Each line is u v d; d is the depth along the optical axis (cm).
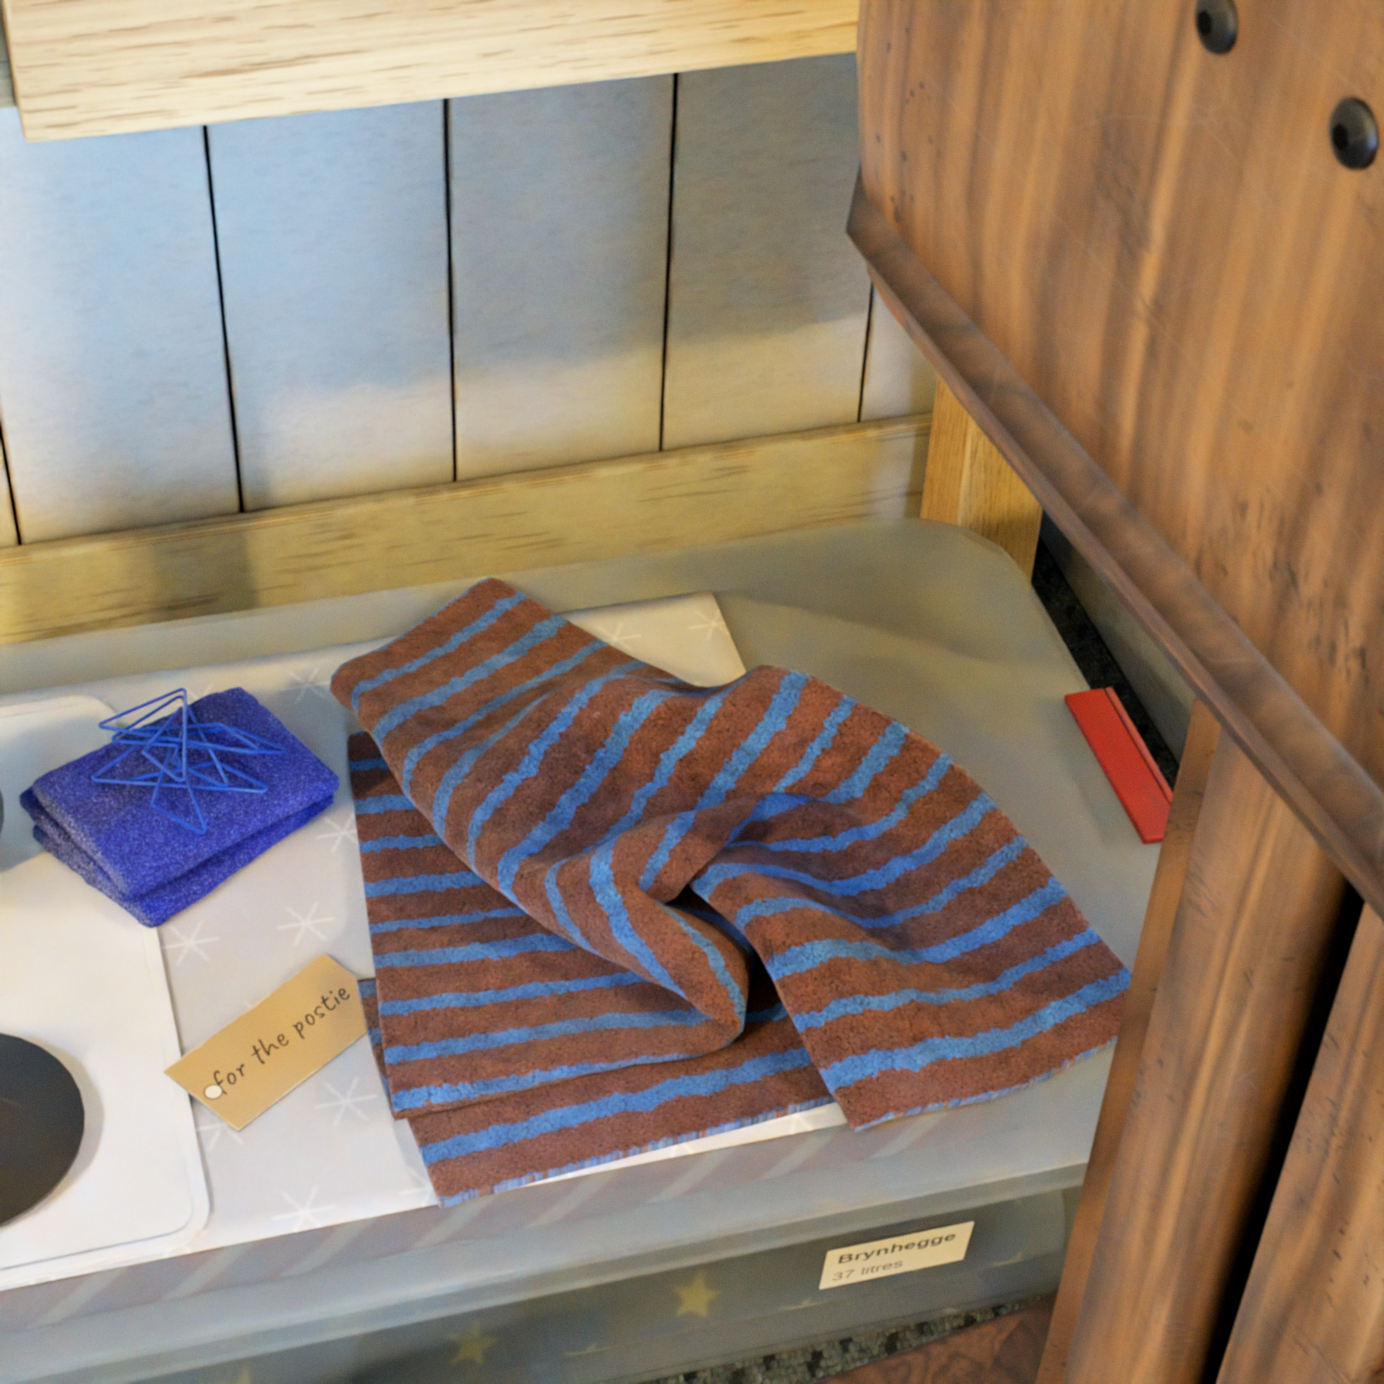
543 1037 96.4
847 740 107.5
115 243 118.4
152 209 117.8
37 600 128.9
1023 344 28.1
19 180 115.0
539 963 99.6
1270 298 23.4
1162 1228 39.9
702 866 100.0
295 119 116.8
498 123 119.8
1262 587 24.8
